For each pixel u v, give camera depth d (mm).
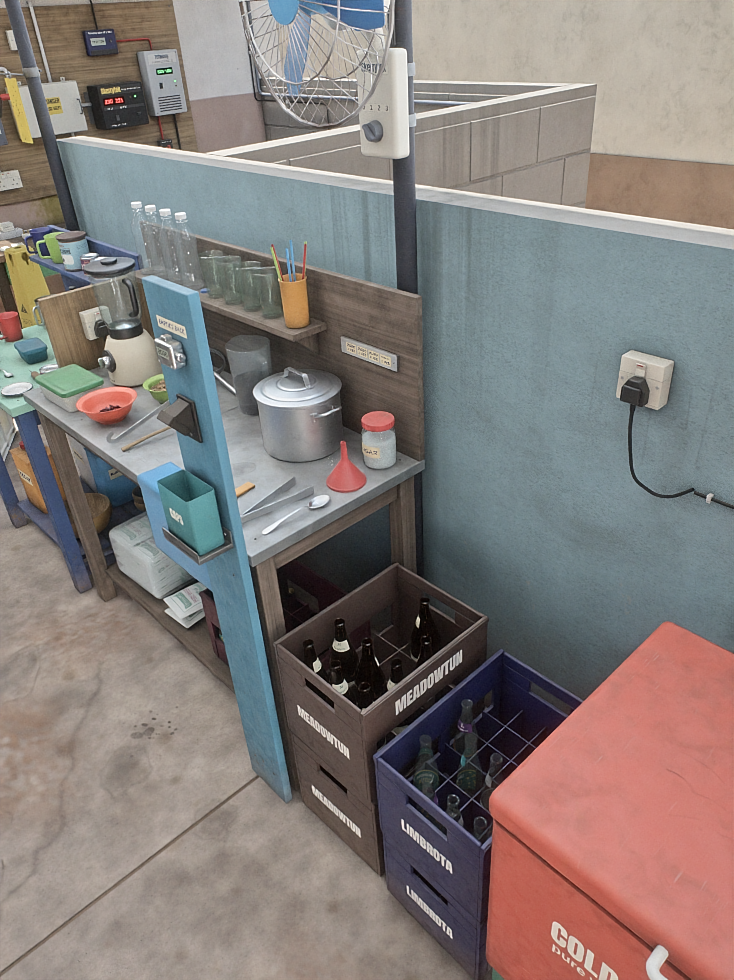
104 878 1892
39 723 2325
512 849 1149
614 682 1301
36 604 2806
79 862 1932
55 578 2932
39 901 1853
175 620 2479
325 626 1797
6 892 1877
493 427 1760
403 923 1758
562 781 1144
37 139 4141
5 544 3145
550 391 1591
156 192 2445
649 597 1627
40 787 2129
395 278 1793
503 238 1516
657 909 978
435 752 1801
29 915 1825
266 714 1851
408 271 1676
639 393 1358
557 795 1124
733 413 1313
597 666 1840
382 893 1820
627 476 1536
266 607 1702
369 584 1858
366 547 2405
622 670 1323
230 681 2238
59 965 1724
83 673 2493
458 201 1597
